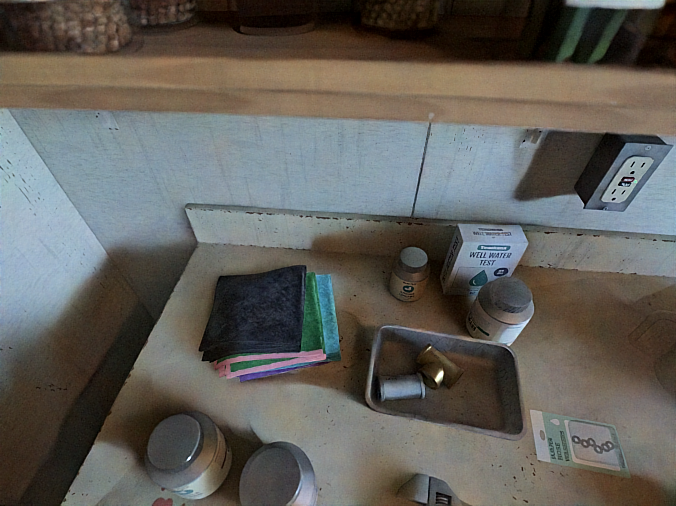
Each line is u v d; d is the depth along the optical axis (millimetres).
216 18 376
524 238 502
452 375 459
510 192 544
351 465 417
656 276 616
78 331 711
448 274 565
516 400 440
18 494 595
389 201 583
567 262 615
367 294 595
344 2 387
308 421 453
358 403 469
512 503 388
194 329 550
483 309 486
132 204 655
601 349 519
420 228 596
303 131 508
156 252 752
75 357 707
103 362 789
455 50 291
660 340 527
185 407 466
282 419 455
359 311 572
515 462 417
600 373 493
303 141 520
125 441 437
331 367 505
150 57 226
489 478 406
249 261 651
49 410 651
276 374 498
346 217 599
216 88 238
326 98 233
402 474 410
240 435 442
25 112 533
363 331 545
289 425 450
